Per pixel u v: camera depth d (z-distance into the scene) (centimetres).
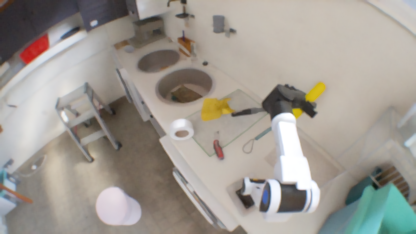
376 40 30.8
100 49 153.0
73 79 148.0
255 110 86.0
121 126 192.9
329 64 52.0
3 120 84.1
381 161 43.7
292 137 29.3
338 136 62.3
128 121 198.4
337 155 66.5
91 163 155.9
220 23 86.2
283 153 27.0
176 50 138.7
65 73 136.0
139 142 178.2
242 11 72.7
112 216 94.7
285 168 24.4
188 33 125.6
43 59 94.3
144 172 154.4
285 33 61.5
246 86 103.5
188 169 73.9
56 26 97.9
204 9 93.9
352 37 38.3
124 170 154.3
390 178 36.8
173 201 136.4
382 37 28.2
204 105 92.6
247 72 95.8
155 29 157.8
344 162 63.7
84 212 116.9
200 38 116.1
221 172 67.6
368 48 34.9
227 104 91.5
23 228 71.4
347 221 32.8
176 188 145.0
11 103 89.6
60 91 141.9
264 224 52.1
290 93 38.8
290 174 23.5
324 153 71.2
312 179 62.8
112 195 106.0
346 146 59.9
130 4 105.9
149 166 159.2
